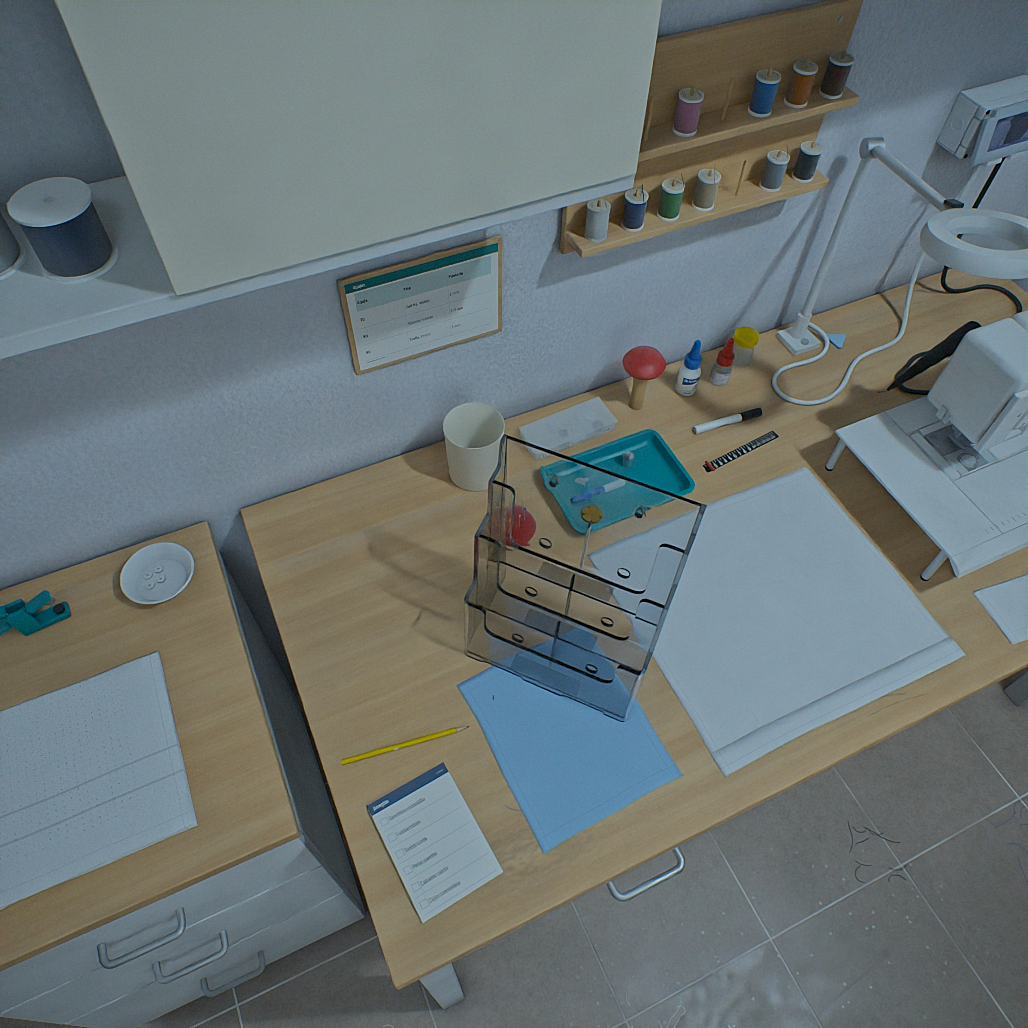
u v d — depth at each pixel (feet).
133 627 3.653
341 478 4.158
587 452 4.174
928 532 3.656
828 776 5.742
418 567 3.852
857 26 3.414
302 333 3.395
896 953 5.098
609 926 5.171
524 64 2.173
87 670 3.530
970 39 3.751
